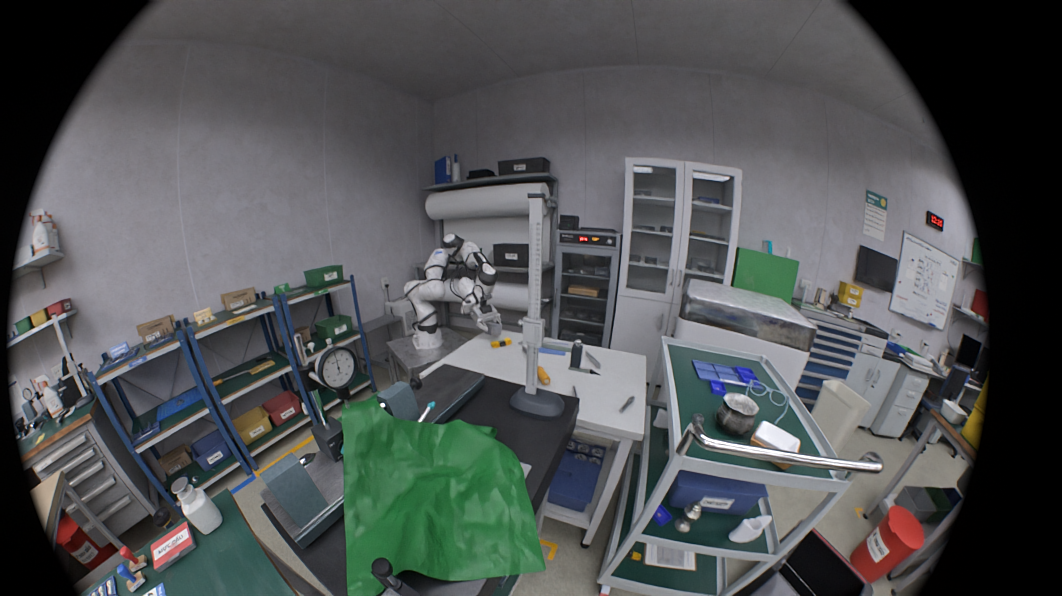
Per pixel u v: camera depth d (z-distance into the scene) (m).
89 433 0.353
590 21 1.062
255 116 1.086
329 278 1.726
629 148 1.904
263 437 1.388
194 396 1.061
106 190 0.416
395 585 0.206
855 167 0.856
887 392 0.929
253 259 1.448
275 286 1.588
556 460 0.541
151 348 0.732
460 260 1.629
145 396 0.848
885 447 0.863
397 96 2.065
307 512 0.304
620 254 2.032
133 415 0.759
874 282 1.046
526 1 0.928
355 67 1.488
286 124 1.312
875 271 1.016
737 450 0.345
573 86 1.849
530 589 0.846
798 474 0.366
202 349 1.212
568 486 0.997
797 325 0.801
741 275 1.526
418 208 2.812
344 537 0.325
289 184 1.526
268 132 1.223
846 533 0.569
